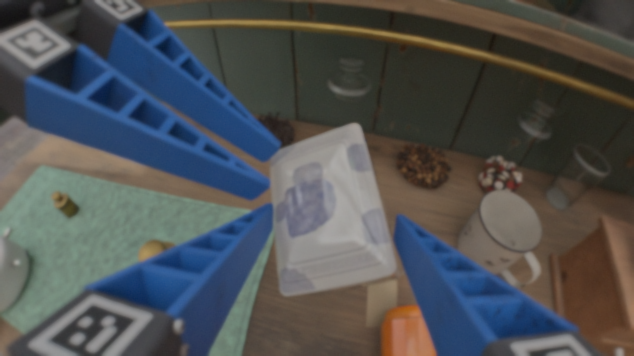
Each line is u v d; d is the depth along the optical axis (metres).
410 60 0.364
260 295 0.290
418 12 0.200
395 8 0.203
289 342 0.256
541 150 0.396
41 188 0.374
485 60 0.217
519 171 0.429
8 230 0.259
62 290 0.261
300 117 0.496
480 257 0.283
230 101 0.131
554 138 0.372
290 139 0.441
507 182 0.362
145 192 0.379
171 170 0.104
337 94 0.440
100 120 0.076
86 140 0.082
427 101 0.404
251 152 0.144
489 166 0.377
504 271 0.287
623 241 0.206
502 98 0.359
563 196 0.389
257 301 0.285
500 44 0.305
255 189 0.122
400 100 0.417
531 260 0.243
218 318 0.073
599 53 0.165
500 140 0.411
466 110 0.396
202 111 0.126
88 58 0.078
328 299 0.289
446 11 0.192
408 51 0.355
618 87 0.275
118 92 0.089
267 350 0.249
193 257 0.081
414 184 0.391
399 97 0.413
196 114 0.127
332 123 0.487
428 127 0.438
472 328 0.054
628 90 0.270
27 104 0.063
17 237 0.302
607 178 0.383
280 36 0.388
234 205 0.374
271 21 0.247
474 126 0.409
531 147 0.400
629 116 0.295
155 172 0.414
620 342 0.181
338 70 0.408
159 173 0.412
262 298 0.288
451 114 0.407
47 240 0.306
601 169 0.375
